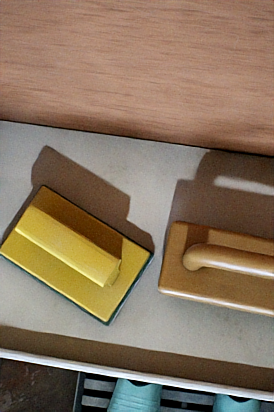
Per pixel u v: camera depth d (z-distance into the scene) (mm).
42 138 633
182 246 575
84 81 529
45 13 438
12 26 461
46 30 460
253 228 608
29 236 571
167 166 622
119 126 609
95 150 629
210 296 567
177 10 409
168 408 1676
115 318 601
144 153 626
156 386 1626
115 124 606
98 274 561
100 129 624
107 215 617
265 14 397
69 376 1742
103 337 598
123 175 623
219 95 514
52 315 604
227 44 439
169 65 481
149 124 593
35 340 601
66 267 597
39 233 570
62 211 607
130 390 1611
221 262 532
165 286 570
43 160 630
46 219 572
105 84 529
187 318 597
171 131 601
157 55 469
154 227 613
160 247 610
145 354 594
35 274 598
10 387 1744
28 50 493
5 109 613
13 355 584
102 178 624
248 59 453
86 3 418
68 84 540
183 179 619
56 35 464
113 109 574
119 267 595
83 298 592
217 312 597
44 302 606
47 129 635
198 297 568
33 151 632
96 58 488
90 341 598
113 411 1629
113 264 562
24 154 632
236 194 614
